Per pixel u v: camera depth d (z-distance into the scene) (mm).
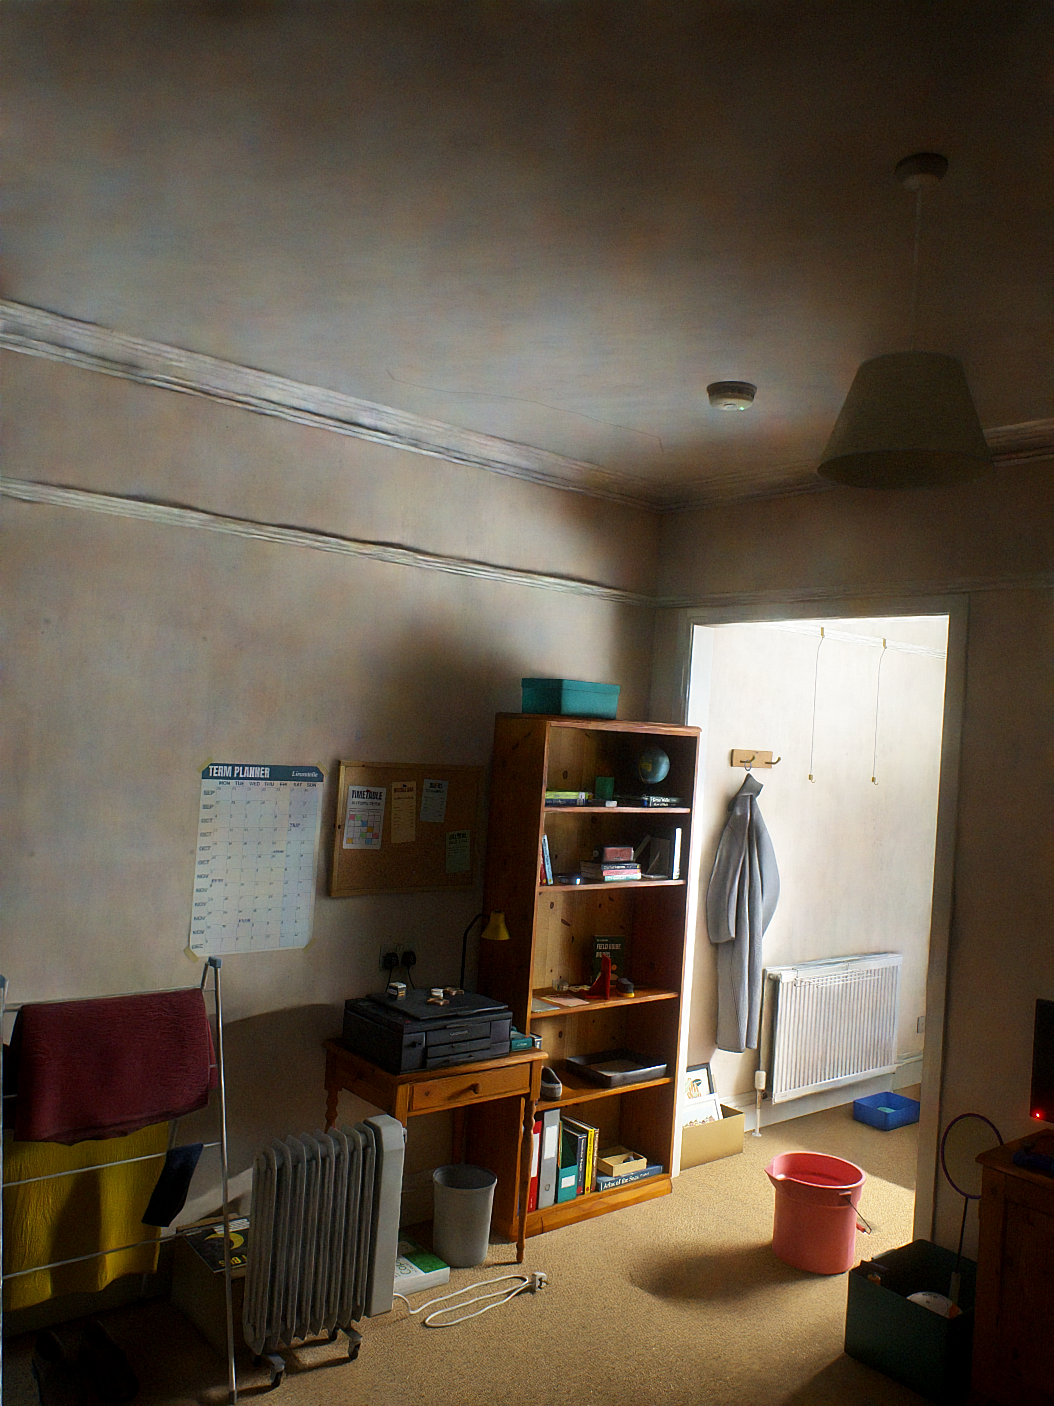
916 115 1782
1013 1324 2947
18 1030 2772
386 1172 3137
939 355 1842
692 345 2887
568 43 1656
